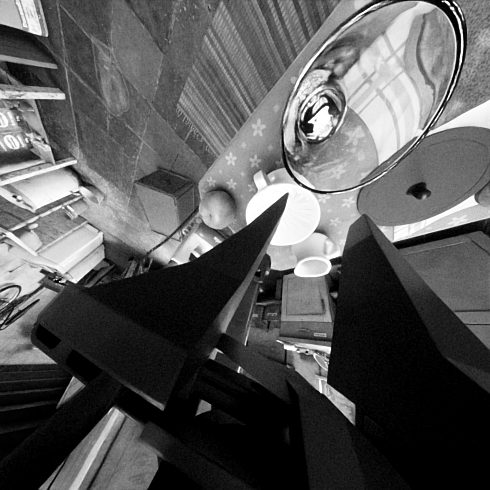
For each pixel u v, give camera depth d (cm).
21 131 102.2
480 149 14.6
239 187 27.9
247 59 63.3
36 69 87.0
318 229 30.1
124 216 195.2
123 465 102.7
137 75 77.7
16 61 69.8
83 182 162.7
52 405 195.9
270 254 40.9
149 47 68.1
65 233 211.7
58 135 122.3
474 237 81.2
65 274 239.4
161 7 57.8
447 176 17.1
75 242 222.4
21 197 117.3
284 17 52.4
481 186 16.7
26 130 99.9
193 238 34.5
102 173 143.9
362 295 5.1
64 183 143.0
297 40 55.7
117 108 93.7
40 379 253.7
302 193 18.0
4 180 100.7
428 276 86.3
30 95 81.5
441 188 18.2
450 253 85.2
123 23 63.8
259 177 17.9
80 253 233.3
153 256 272.8
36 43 76.9
